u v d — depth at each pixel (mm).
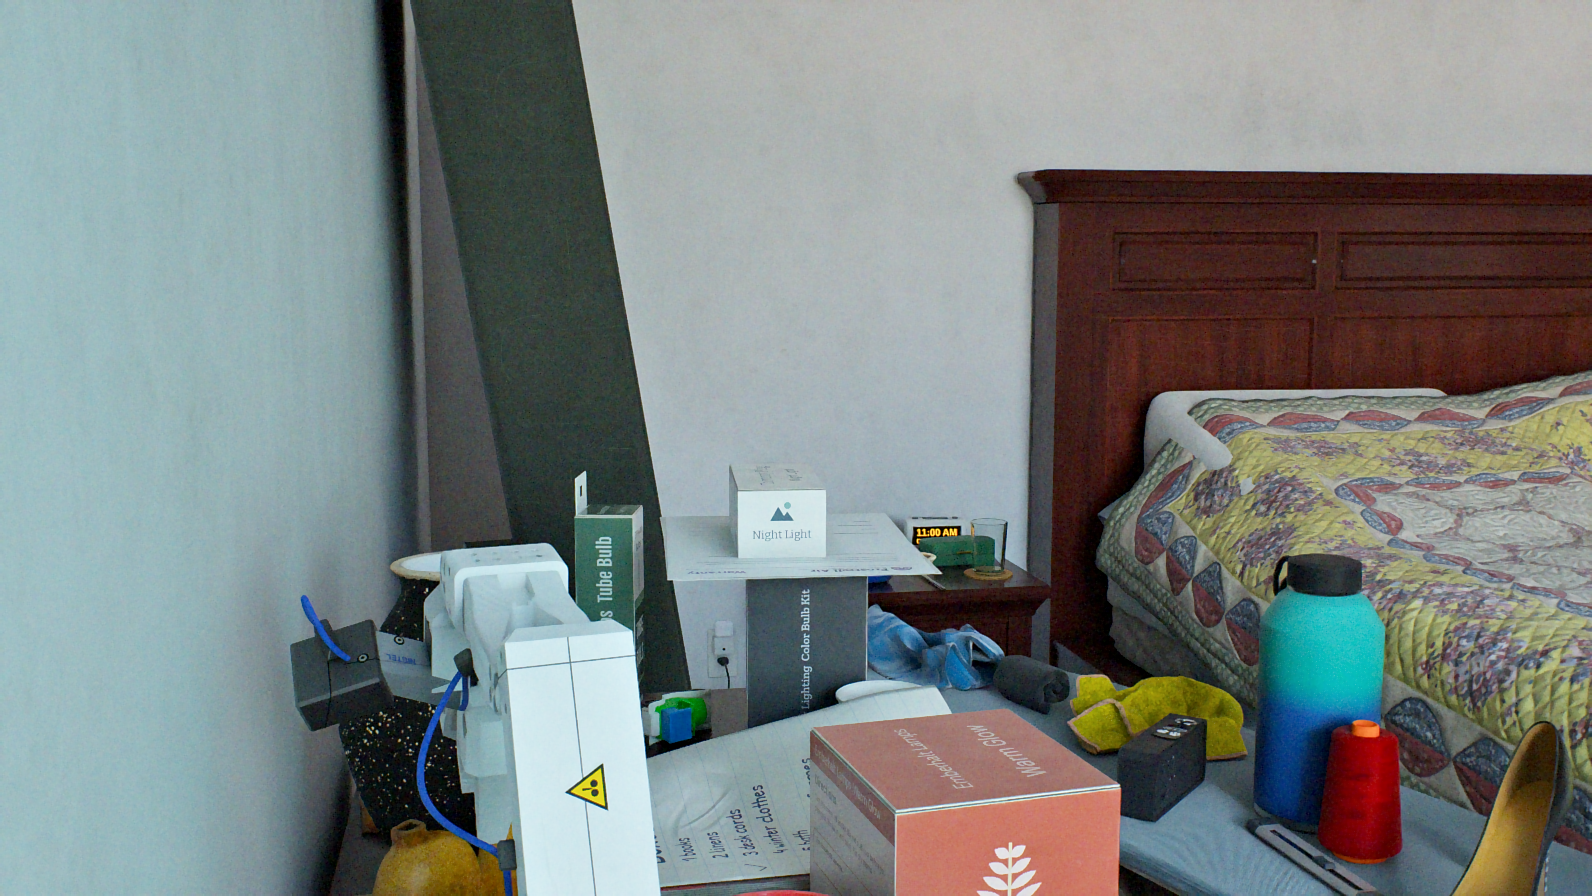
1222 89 3585
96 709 558
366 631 759
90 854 545
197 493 757
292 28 1177
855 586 1265
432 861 915
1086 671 3309
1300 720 1458
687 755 1169
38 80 507
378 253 2014
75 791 528
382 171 2130
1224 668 2782
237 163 903
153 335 668
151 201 671
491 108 1953
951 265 3510
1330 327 3542
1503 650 2110
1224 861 1406
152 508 657
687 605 3490
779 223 3419
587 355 2017
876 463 3535
